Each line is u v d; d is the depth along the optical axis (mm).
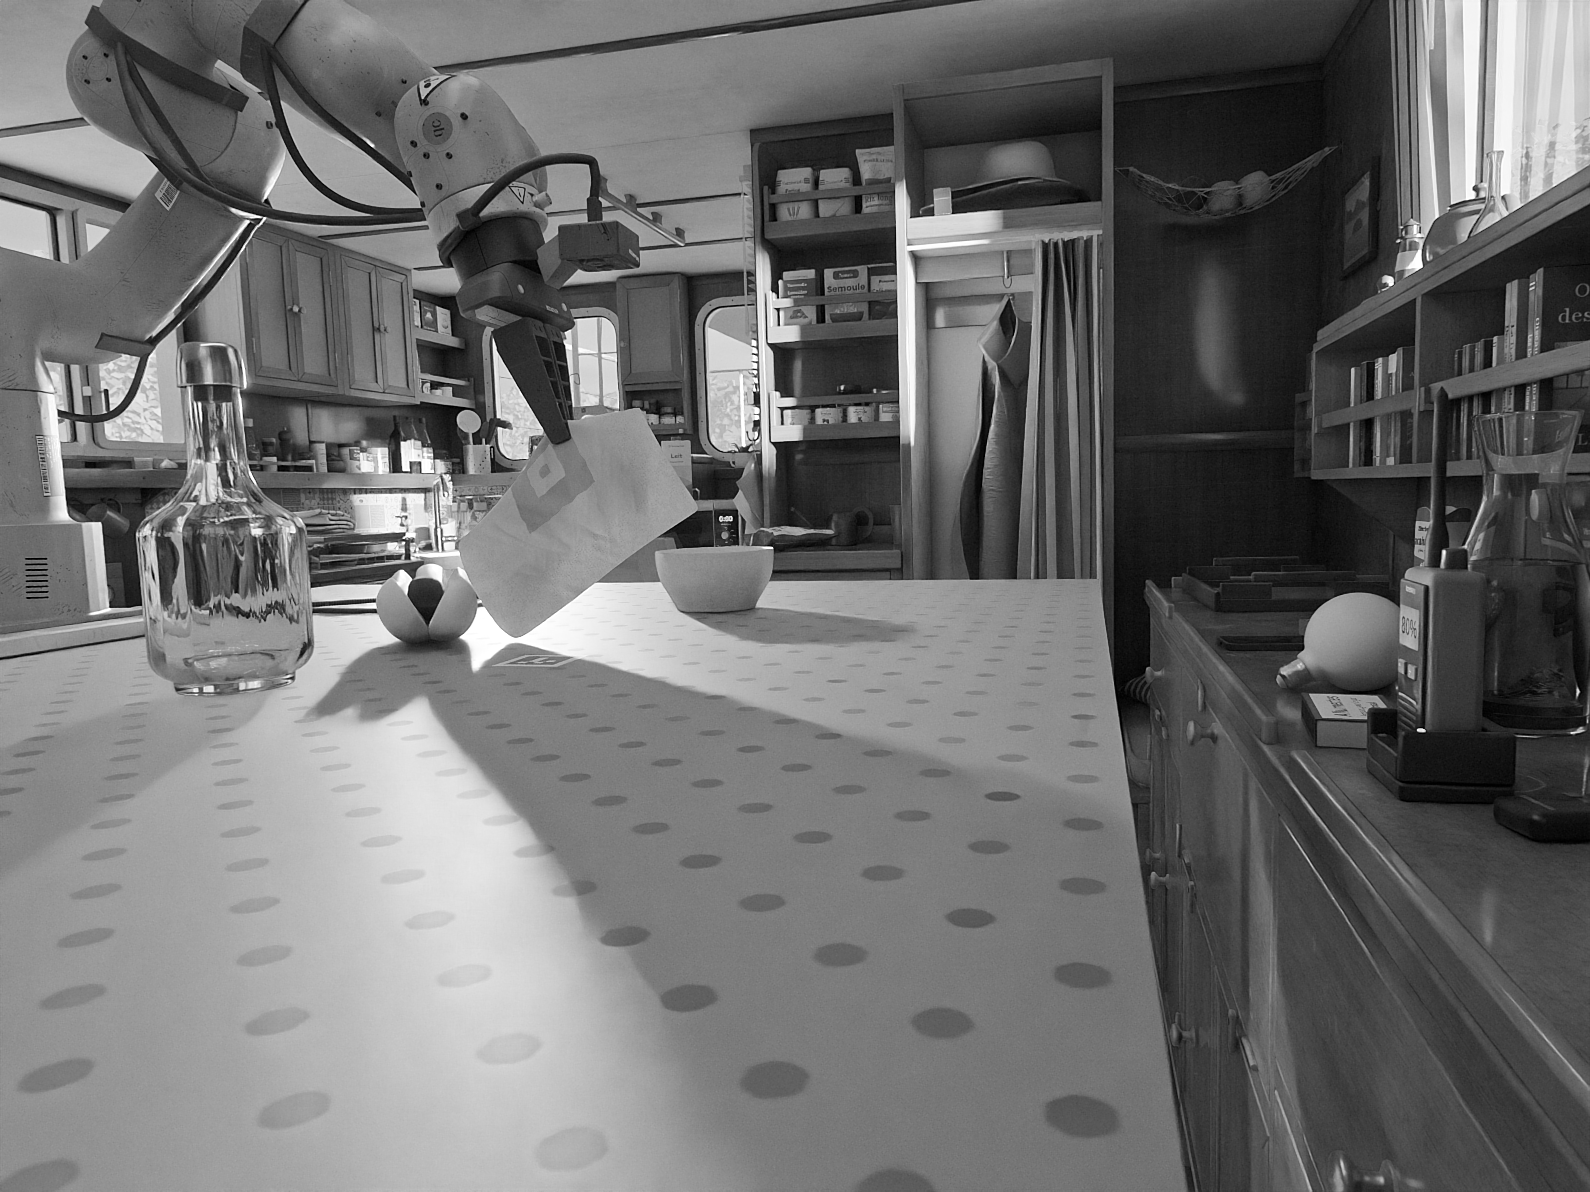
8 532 761
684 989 206
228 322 3693
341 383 4172
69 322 826
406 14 2220
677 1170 151
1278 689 1047
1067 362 2422
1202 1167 1344
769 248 2890
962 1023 190
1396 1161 533
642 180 3429
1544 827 588
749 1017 194
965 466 2929
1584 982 429
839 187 2792
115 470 3271
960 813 313
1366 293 2266
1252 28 2415
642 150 3133
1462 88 1639
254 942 235
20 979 220
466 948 228
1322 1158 689
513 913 247
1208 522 2801
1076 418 2430
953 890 253
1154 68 2631
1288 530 2756
